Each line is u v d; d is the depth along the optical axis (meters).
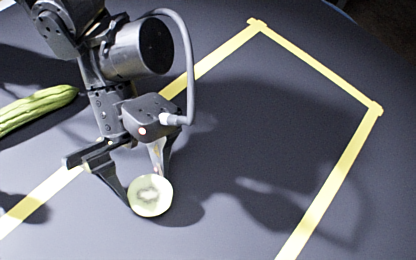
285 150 0.586
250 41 0.727
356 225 0.533
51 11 0.341
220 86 0.636
